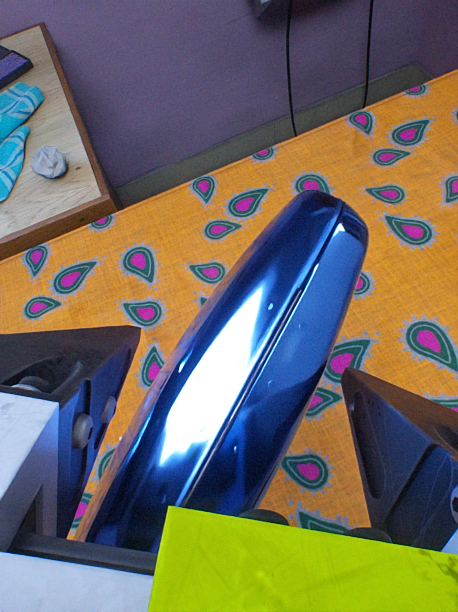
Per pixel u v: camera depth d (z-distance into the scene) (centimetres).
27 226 63.6
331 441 33.1
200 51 122.1
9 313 43.8
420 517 7.5
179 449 9.9
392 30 142.2
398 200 43.5
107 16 105.8
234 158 158.3
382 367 35.4
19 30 93.6
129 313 41.7
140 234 46.5
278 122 152.9
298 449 33.2
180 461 9.8
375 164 46.4
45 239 65.4
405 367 35.1
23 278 45.9
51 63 85.0
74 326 41.9
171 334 39.8
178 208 47.5
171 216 47.1
